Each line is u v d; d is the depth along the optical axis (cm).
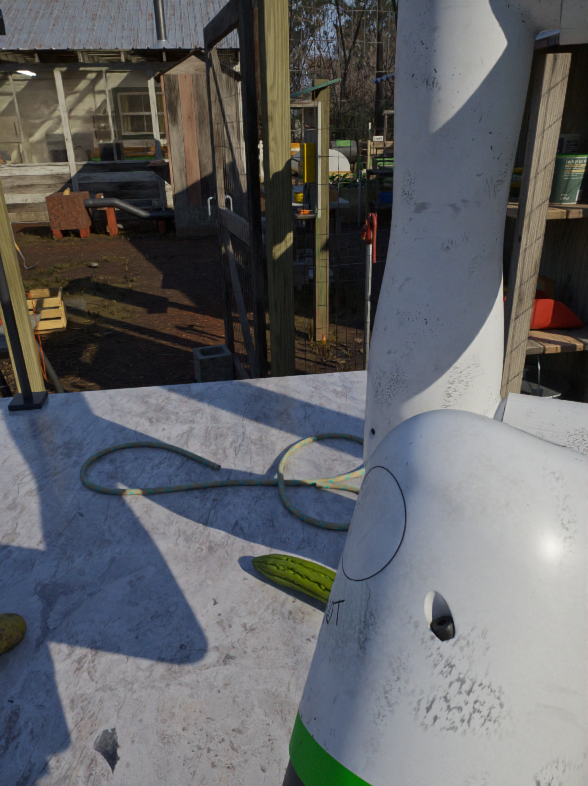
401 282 50.2
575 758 18.4
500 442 20.3
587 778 19.1
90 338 429.9
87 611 65.6
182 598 67.1
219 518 80.7
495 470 19.5
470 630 18.3
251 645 60.9
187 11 1358.9
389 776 18.1
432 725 18.0
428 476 20.1
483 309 49.3
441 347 49.5
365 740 18.8
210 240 793.9
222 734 52.0
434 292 48.6
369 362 55.7
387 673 19.0
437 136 44.8
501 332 51.8
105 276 614.2
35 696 55.9
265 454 96.1
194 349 349.6
